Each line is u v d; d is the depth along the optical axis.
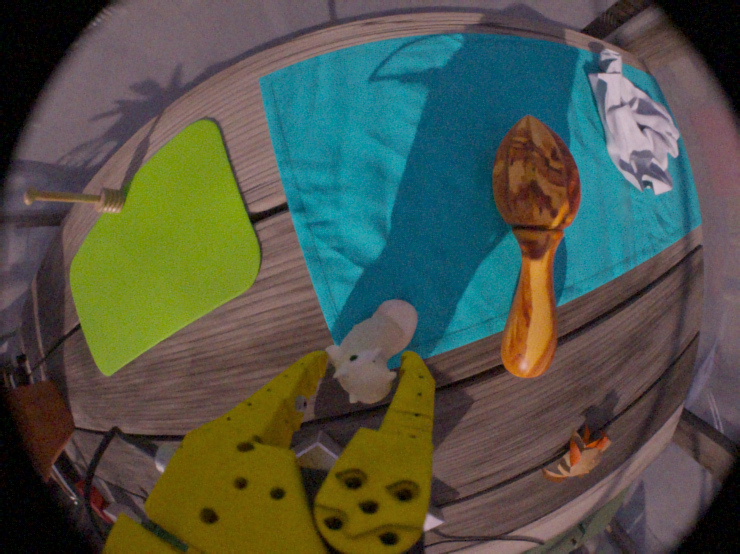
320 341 0.162
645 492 0.336
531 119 0.111
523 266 0.136
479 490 0.189
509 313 0.147
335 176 0.148
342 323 0.160
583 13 0.176
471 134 0.146
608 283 0.164
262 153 0.144
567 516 0.217
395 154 0.147
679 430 0.258
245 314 0.159
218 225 0.148
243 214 0.148
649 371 0.182
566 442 0.186
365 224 0.152
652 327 0.173
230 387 0.166
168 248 0.149
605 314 0.174
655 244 0.160
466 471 0.183
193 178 0.143
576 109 0.142
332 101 0.140
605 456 0.197
